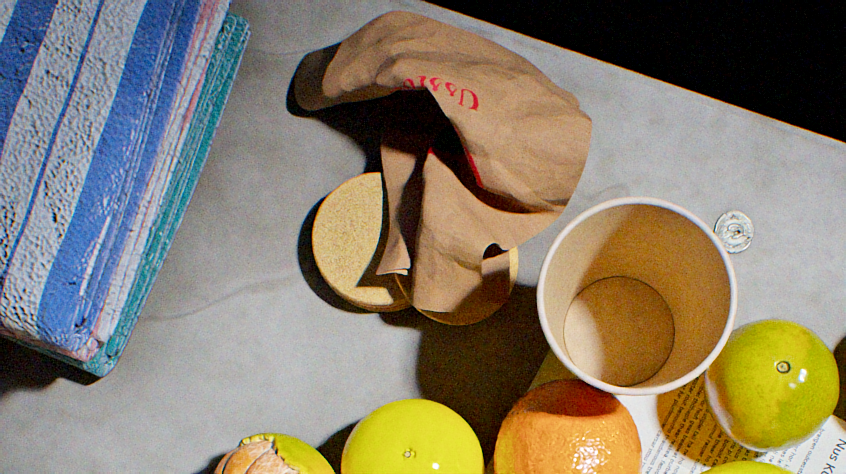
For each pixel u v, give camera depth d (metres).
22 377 0.622
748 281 0.625
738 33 1.441
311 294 0.624
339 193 0.608
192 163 0.618
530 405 0.561
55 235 0.507
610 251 0.574
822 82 1.439
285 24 0.629
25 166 0.506
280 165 0.626
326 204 0.608
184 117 0.573
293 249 0.625
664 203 0.513
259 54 0.628
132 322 0.617
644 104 0.628
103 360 0.605
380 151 0.627
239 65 0.628
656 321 0.614
